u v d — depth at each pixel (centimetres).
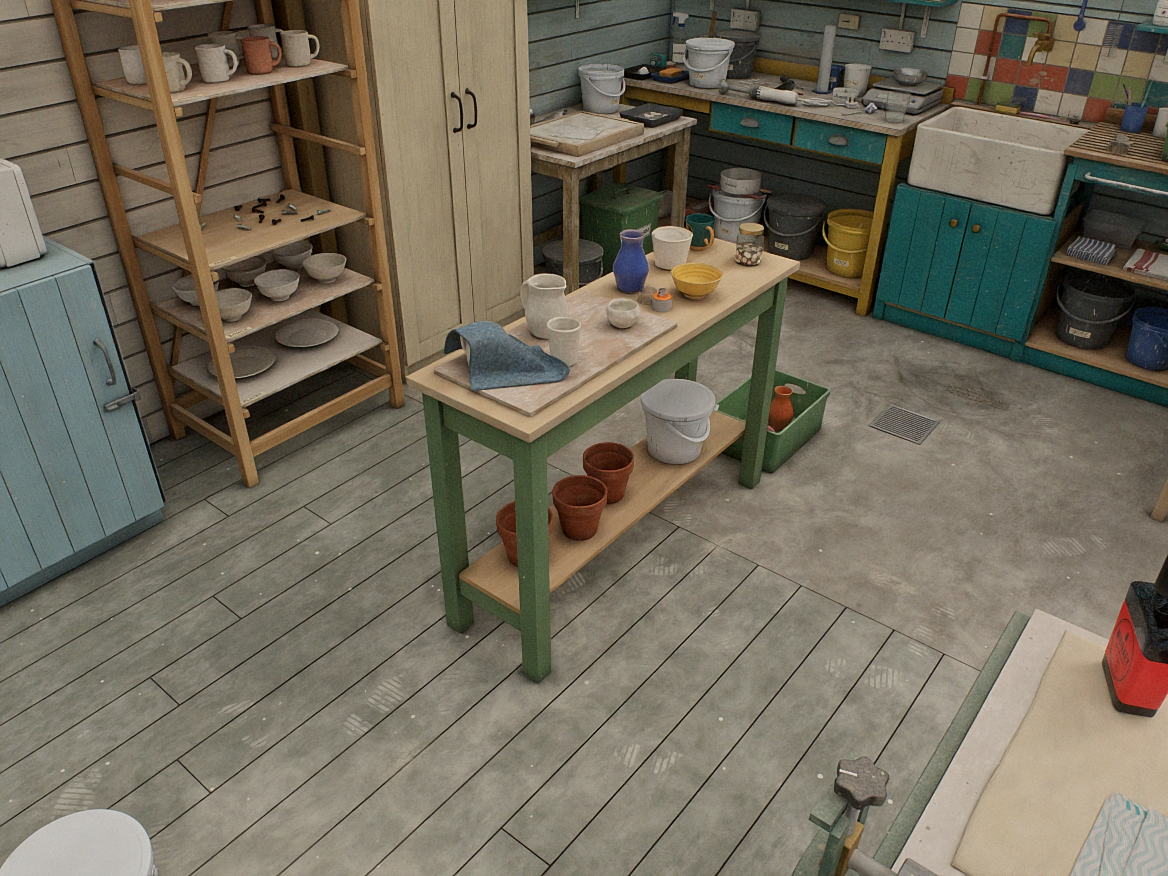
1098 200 388.0
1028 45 379.2
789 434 314.1
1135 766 115.7
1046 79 380.4
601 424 341.4
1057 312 403.0
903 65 415.3
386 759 216.9
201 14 286.2
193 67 280.0
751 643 249.2
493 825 202.5
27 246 237.4
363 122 290.1
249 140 315.9
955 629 253.7
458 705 230.7
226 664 241.3
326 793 208.8
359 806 206.1
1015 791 112.1
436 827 201.9
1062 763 116.2
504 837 200.0
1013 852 105.8
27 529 249.9
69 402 246.9
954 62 400.9
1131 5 349.8
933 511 298.5
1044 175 346.3
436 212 343.6
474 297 376.3
